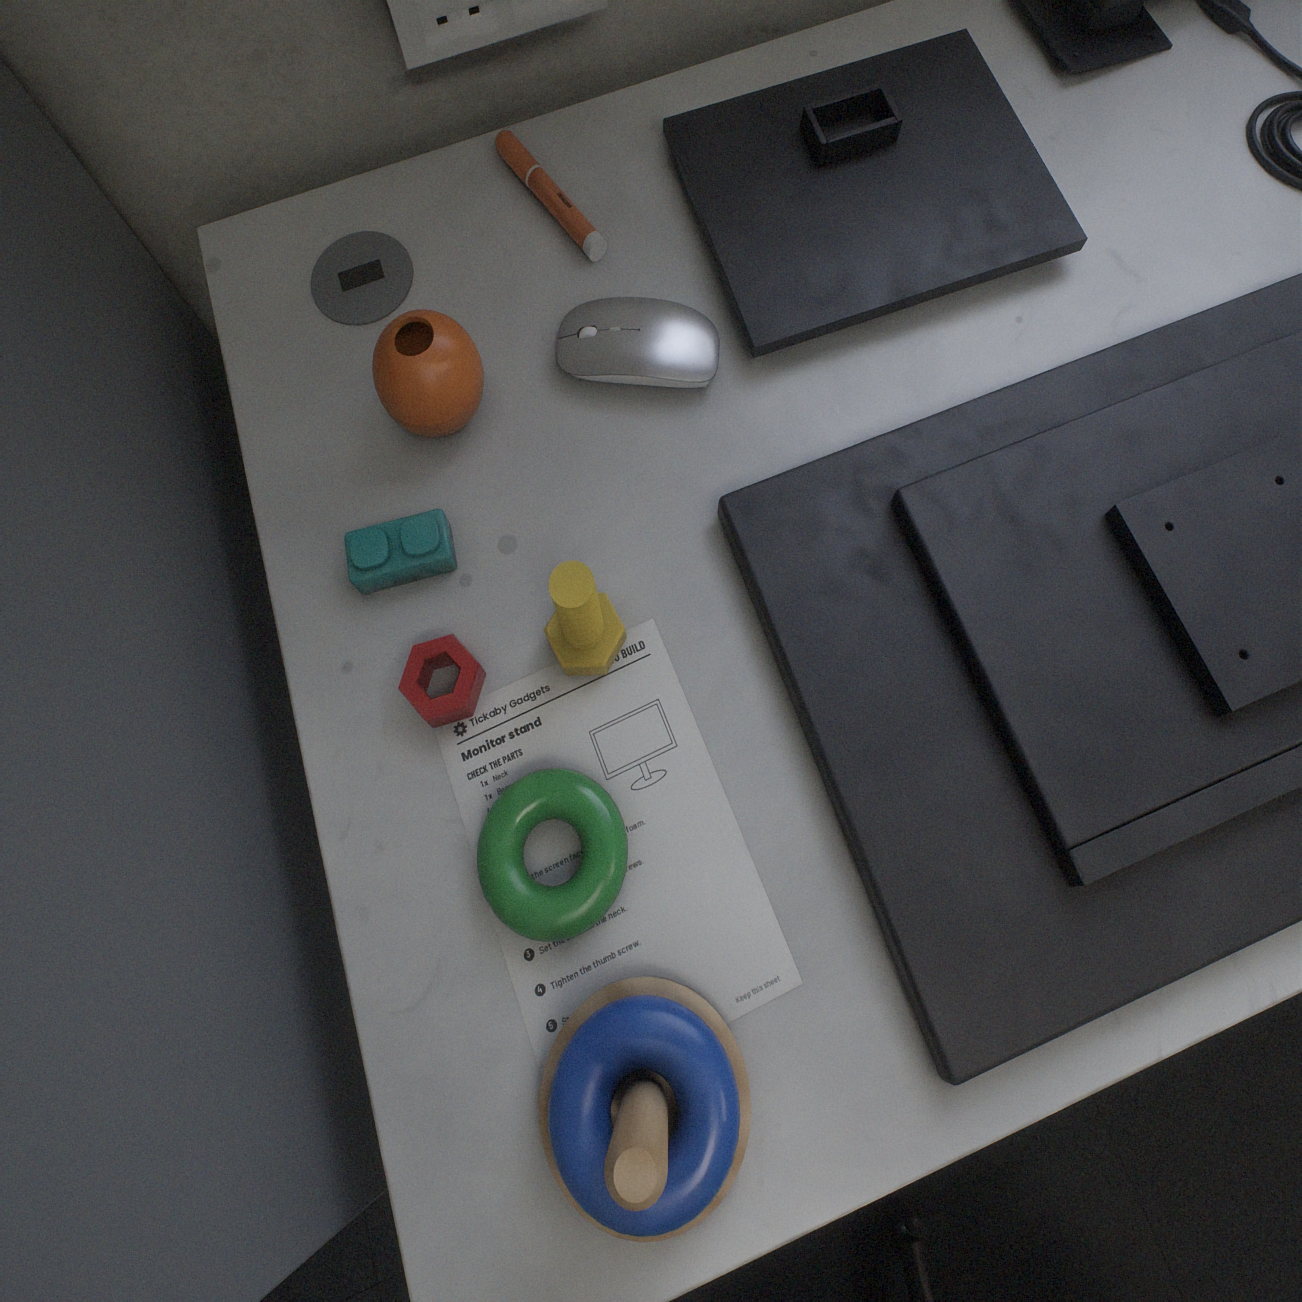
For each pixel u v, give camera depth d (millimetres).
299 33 503
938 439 481
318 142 564
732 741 449
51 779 303
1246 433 462
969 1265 993
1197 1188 1013
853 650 442
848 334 528
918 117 555
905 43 606
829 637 445
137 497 439
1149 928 397
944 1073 383
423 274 549
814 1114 393
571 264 550
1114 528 443
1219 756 407
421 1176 388
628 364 498
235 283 550
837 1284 989
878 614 448
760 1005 407
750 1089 397
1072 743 411
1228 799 401
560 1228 381
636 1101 329
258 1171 355
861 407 512
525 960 416
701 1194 350
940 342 525
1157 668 422
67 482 377
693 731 450
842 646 443
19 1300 225
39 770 299
